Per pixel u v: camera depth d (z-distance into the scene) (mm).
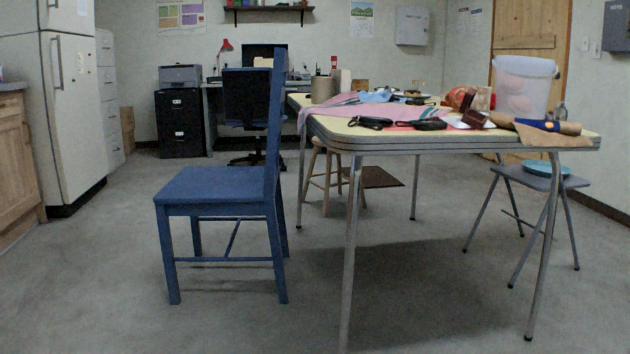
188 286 1447
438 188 2708
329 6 3911
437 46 4273
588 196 2298
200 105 3473
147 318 1227
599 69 2104
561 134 797
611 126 2058
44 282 1366
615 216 2051
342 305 929
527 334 1105
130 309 1267
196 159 3502
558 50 2478
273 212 1234
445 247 1803
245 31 3842
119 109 3513
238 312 1300
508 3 2997
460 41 3927
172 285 1293
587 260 1603
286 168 3117
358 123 821
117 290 1378
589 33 2139
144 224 2020
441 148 742
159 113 3376
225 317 1268
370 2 3967
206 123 3408
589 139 795
